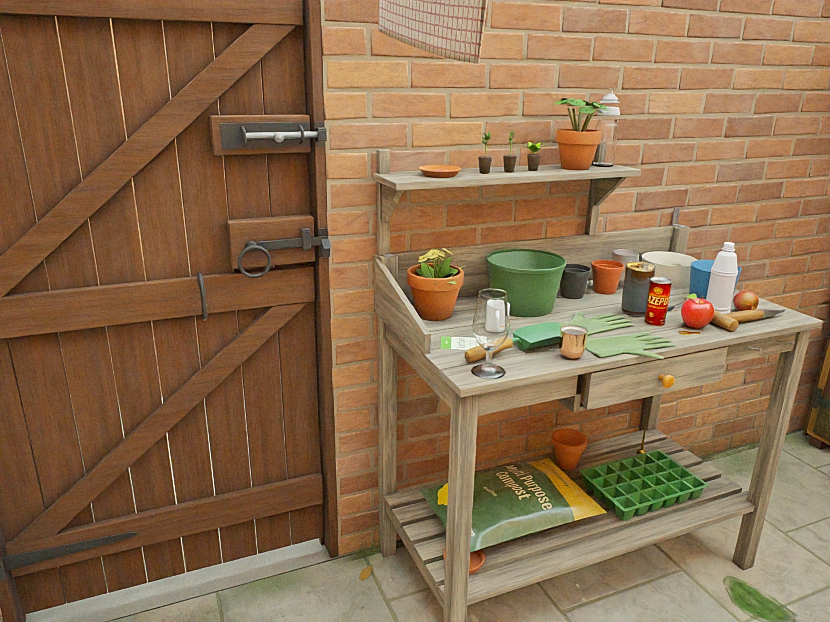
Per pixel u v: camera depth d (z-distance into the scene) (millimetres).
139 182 1532
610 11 1814
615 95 1910
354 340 1839
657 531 1847
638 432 2356
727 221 2260
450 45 1065
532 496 1827
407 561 2057
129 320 1602
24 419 1606
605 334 1634
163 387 1717
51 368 1591
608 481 1992
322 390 1873
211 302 1668
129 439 1703
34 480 1664
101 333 1609
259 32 1507
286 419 1892
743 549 2024
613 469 2047
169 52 1468
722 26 1980
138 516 1786
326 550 2097
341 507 2009
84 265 1543
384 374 1845
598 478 2001
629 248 2083
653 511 1927
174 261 1623
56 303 1524
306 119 1591
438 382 1493
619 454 2219
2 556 1670
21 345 1547
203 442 1813
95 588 1829
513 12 1704
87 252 1537
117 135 1482
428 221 1804
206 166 1578
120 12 1386
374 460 2002
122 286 1570
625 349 1532
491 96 1758
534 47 1758
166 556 1884
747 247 2343
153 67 1466
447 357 1490
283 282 1726
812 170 2342
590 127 1914
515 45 1736
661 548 2130
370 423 1953
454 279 1655
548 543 1794
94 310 1562
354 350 1847
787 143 2251
